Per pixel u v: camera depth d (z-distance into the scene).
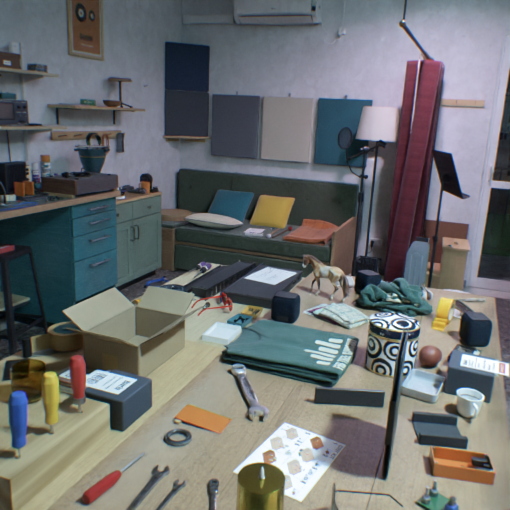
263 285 2.191
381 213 5.115
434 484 0.995
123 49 4.621
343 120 5.000
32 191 3.187
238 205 5.264
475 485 1.043
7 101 3.347
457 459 1.109
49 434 1.052
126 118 4.792
